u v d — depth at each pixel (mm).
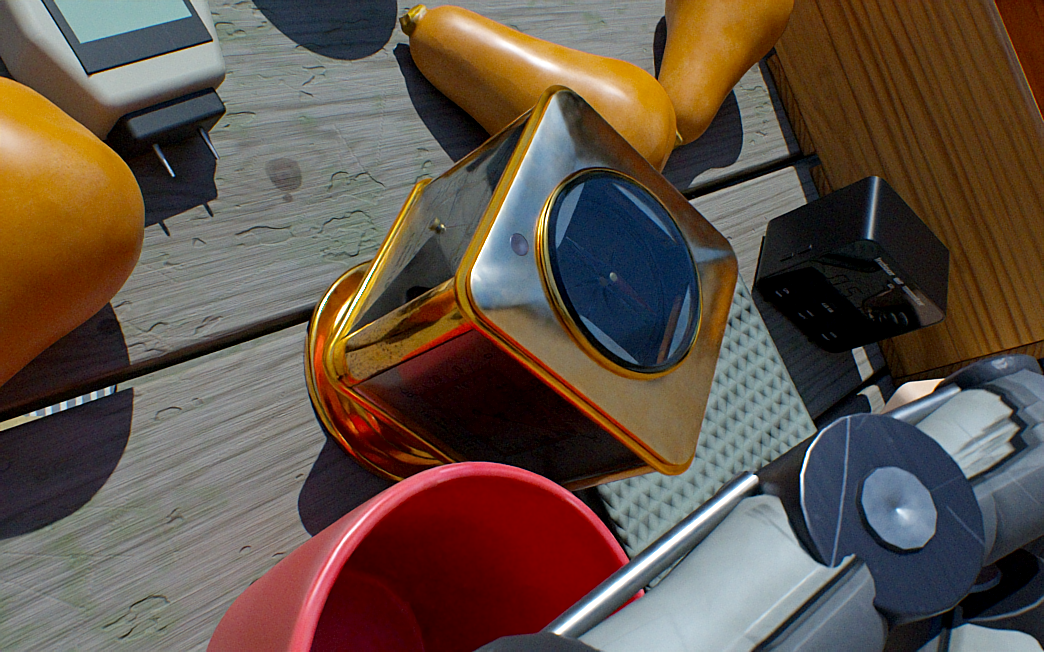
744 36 465
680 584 61
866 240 441
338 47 362
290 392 308
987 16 478
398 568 294
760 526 63
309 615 191
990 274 506
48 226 212
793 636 56
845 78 537
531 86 365
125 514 265
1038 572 77
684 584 61
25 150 210
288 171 331
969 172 501
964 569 62
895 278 456
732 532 63
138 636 258
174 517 273
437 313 233
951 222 514
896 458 65
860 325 491
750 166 528
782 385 465
